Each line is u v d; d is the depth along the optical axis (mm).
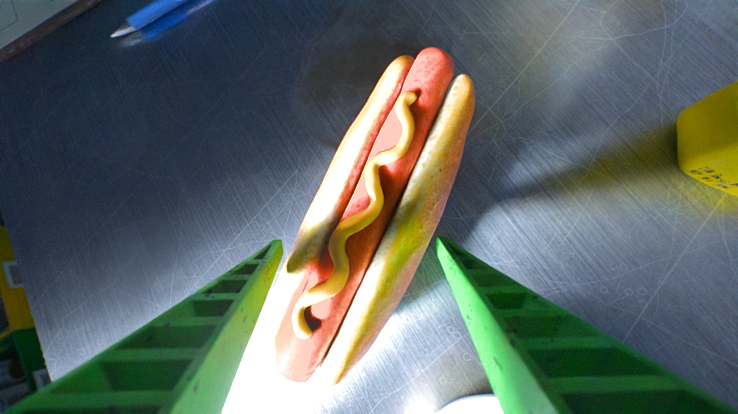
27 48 221
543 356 67
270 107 182
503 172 155
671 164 145
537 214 149
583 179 149
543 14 169
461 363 141
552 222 147
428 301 149
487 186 155
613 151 150
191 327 75
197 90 192
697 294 133
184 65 197
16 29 221
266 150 177
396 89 126
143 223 179
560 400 54
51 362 171
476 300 86
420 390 142
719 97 122
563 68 161
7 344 902
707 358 128
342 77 178
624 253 141
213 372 67
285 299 114
